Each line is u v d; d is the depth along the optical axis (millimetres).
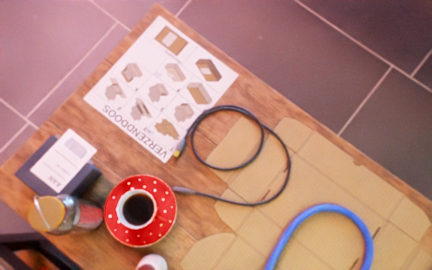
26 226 1685
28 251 1212
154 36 1005
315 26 1890
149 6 1904
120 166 935
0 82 1816
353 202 920
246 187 925
